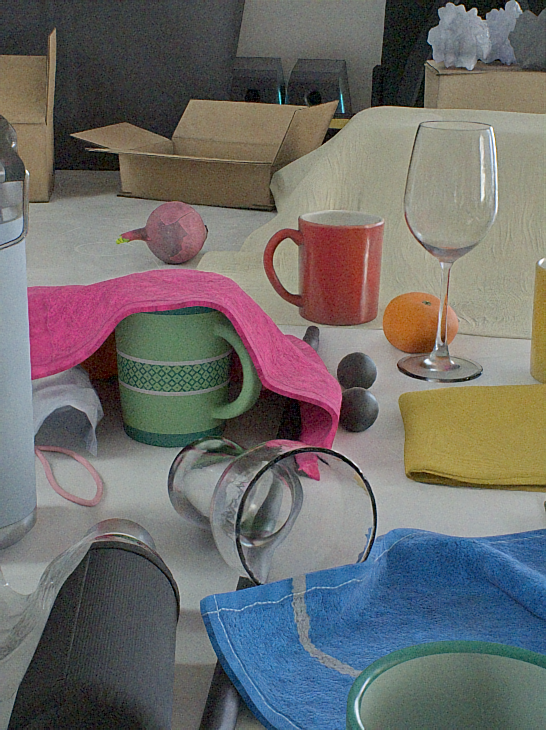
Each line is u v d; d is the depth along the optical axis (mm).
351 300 1200
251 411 981
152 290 883
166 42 2002
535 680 433
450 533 777
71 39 1996
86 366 1026
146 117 2052
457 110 1631
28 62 1815
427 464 850
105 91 2032
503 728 443
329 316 1205
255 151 1938
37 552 741
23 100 1781
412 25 2205
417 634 650
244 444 914
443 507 814
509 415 950
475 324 1228
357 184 1441
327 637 643
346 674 612
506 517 801
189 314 868
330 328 1210
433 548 711
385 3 2419
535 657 433
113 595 556
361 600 672
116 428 940
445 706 444
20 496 734
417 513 804
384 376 1071
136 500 815
